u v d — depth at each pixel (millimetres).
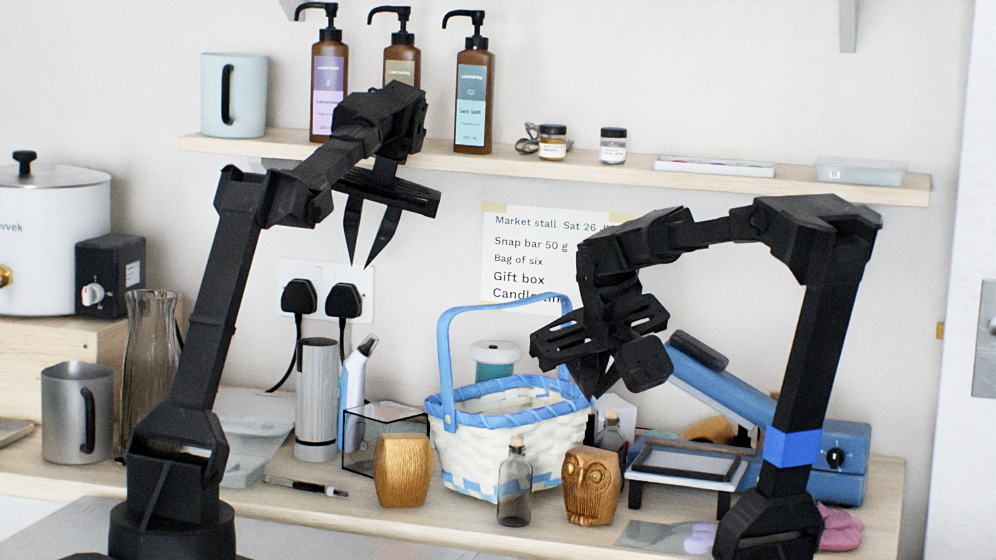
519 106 2428
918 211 2320
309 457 2231
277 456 2250
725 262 2395
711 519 2076
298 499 2084
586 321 1845
